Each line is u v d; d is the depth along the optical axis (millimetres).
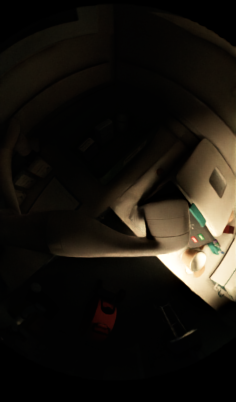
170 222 159
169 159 529
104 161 529
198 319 629
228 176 292
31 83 228
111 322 583
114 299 1132
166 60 211
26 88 231
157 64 258
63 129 392
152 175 514
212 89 187
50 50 131
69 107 499
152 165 525
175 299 1074
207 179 290
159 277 1186
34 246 152
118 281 1196
